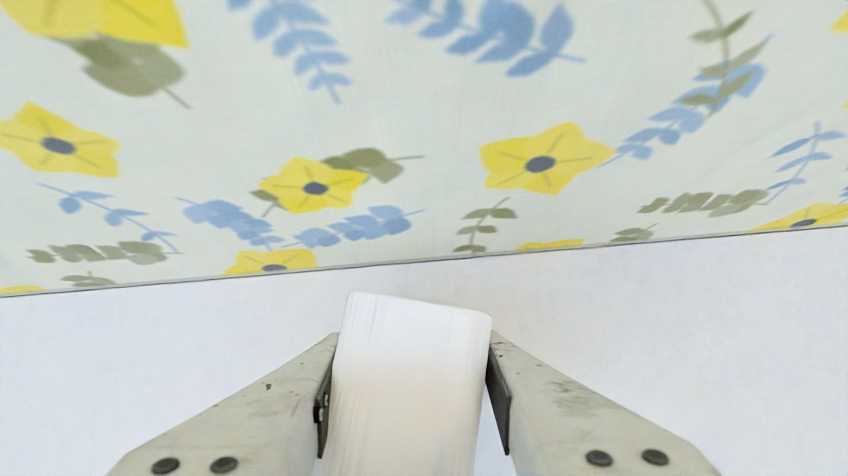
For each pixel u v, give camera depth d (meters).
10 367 0.254
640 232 0.265
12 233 0.211
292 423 0.108
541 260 0.274
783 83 0.166
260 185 0.194
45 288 0.264
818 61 0.158
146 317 0.264
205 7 0.122
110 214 0.204
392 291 0.268
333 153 0.180
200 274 0.265
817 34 0.147
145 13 0.122
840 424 0.239
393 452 0.128
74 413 0.245
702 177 0.218
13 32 0.124
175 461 0.092
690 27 0.141
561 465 0.093
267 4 0.123
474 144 0.182
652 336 0.257
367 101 0.157
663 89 0.164
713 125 0.184
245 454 0.095
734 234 0.278
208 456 0.095
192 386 0.250
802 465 0.233
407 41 0.137
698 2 0.133
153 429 0.242
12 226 0.206
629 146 0.192
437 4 0.127
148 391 0.249
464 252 0.269
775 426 0.239
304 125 0.164
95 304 0.267
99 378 0.252
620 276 0.270
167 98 0.148
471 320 0.141
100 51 0.131
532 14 0.132
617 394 0.246
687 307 0.263
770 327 0.258
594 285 0.268
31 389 0.250
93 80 0.140
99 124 0.156
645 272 0.270
